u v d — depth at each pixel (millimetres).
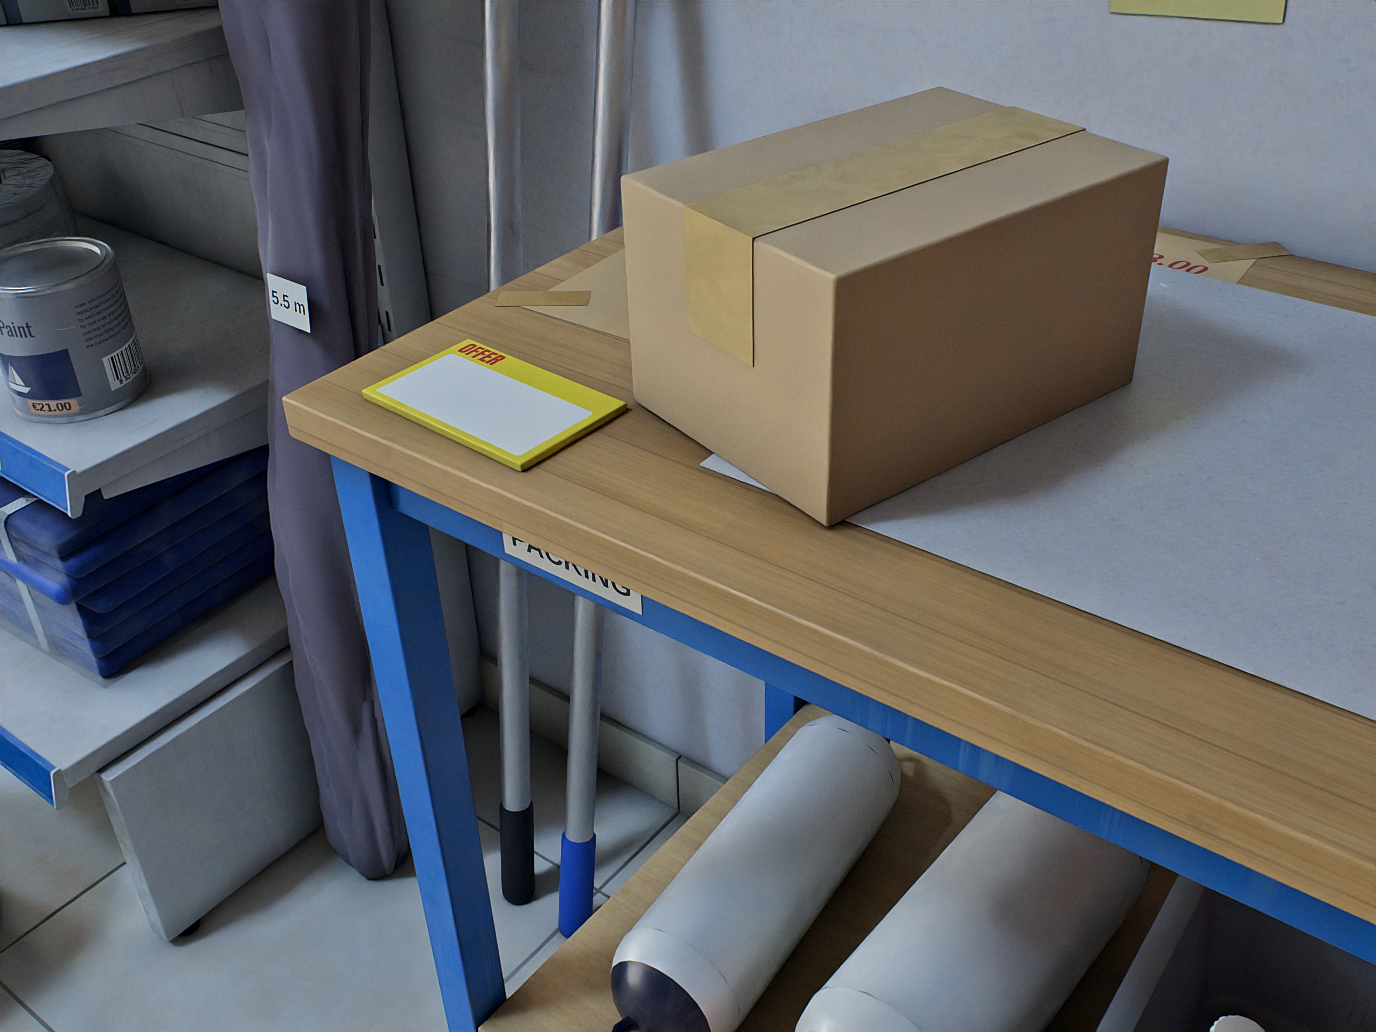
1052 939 911
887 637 544
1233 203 863
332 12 1035
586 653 1253
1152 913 1058
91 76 1062
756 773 1196
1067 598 559
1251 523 600
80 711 1318
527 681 1325
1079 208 614
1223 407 684
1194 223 884
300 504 1225
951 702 523
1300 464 638
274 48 1044
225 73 1160
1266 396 692
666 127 1116
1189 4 822
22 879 1497
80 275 1189
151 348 1357
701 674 1427
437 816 876
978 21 910
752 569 584
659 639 1443
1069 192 606
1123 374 697
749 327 596
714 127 1086
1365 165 805
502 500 643
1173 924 902
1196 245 853
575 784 1320
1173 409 683
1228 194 862
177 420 1235
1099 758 491
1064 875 941
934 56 942
